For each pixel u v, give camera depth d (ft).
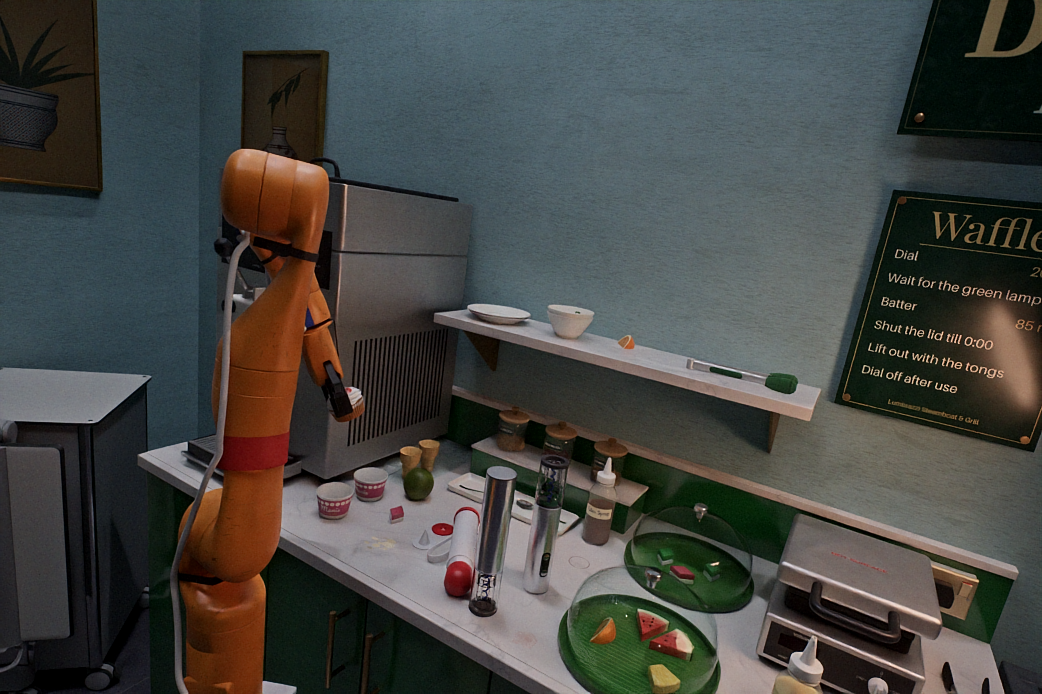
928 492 3.931
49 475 4.896
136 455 6.359
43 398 5.499
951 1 3.454
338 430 4.470
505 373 5.496
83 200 6.400
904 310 3.788
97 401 5.608
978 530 3.821
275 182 2.072
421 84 5.515
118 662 6.209
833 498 4.230
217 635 2.388
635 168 4.614
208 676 2.431
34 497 4.912
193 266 7.606
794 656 2.622
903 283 3.770
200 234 7.548
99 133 6.317
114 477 5.802
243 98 6.674
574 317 4.504
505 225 5.273
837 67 3.853
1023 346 3.514
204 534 2.275
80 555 5.450
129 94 6.532
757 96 4.113
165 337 7.516
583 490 4.648
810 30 3.900
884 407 3.920
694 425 4.665
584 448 5.114
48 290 6.323
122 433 5.925
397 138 5.745
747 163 4.205
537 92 4.939
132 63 6.485
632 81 4.531
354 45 5.851
